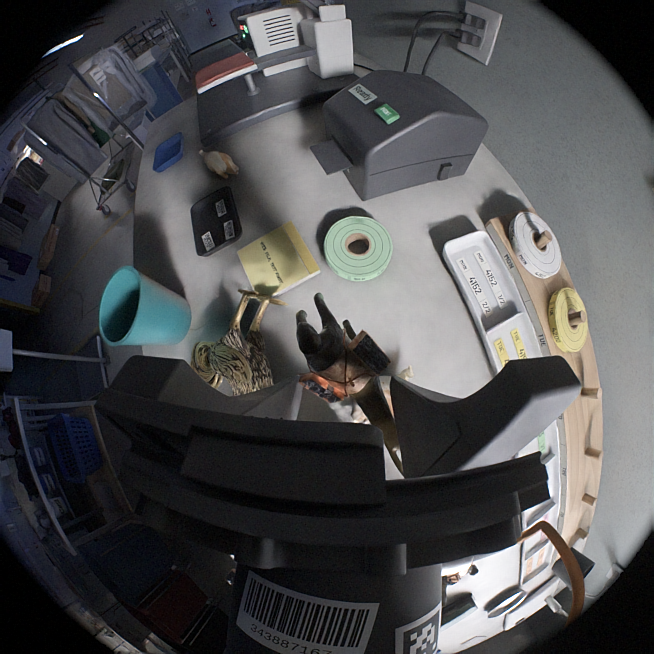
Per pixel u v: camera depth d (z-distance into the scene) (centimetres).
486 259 23.8
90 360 108.6
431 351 23.3
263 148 30.2
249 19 15.2
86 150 89.1
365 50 32.9
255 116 28.8
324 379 13.8
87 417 94.6
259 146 30.4
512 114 17.5
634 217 7.1
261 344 23.4
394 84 15.6
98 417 123.7
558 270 21.1
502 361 21.7
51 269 166.8
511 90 14.2
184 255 28.3
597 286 17.4
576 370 18.8
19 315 143.5
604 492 12.5
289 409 12.2
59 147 63.8
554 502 16.2
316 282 25.7
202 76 21.1
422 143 18.1
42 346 149.3
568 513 14.4
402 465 10.9
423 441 8.2
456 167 23.3
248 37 21.0
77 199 182.9
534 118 14.4
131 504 110.0
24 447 33.0
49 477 95.1
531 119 15.0
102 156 106.8
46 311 155.8
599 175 9.9
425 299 24.2
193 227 27.4
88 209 168.3
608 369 17.1
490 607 12.4
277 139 30.2
